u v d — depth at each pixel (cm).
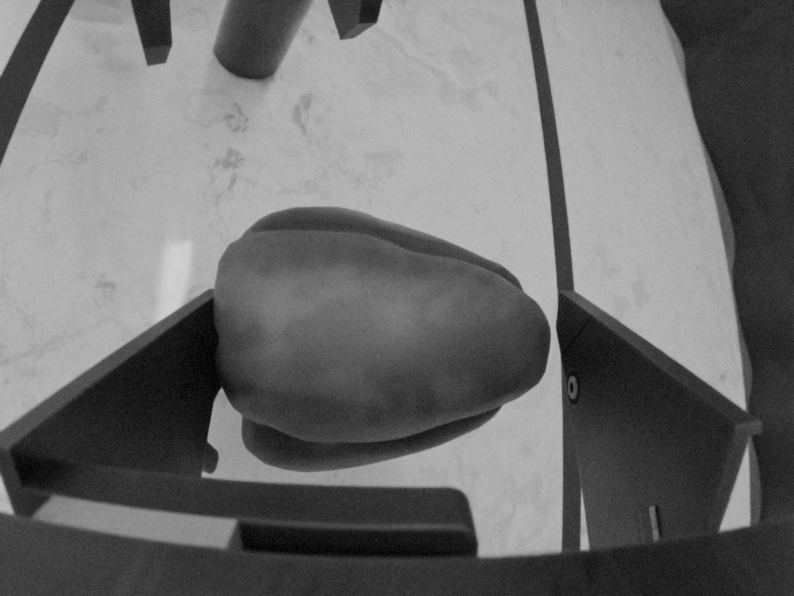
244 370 9.8
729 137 44.7
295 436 10.8
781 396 36.6
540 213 30.0
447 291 10.9
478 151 28.7
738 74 43.6
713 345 37.5
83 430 5.9
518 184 29.7
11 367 14.9
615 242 33.4
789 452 35.0
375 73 26.5
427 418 10.8
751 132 42.5
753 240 43.0
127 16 20.1
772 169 41.3
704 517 5.5
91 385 6.2
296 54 24.2
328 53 25.2
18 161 16.5
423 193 25.8
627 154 37.6
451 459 22.6
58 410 5.4
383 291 10.5
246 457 18.3
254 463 18.3
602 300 30.9
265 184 21.6
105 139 18.5
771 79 39.7
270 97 22.8
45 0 18.2
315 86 24.3
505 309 11.4
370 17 11.8
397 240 12.8
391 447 12.4
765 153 41.7
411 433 11.2
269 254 10.6
